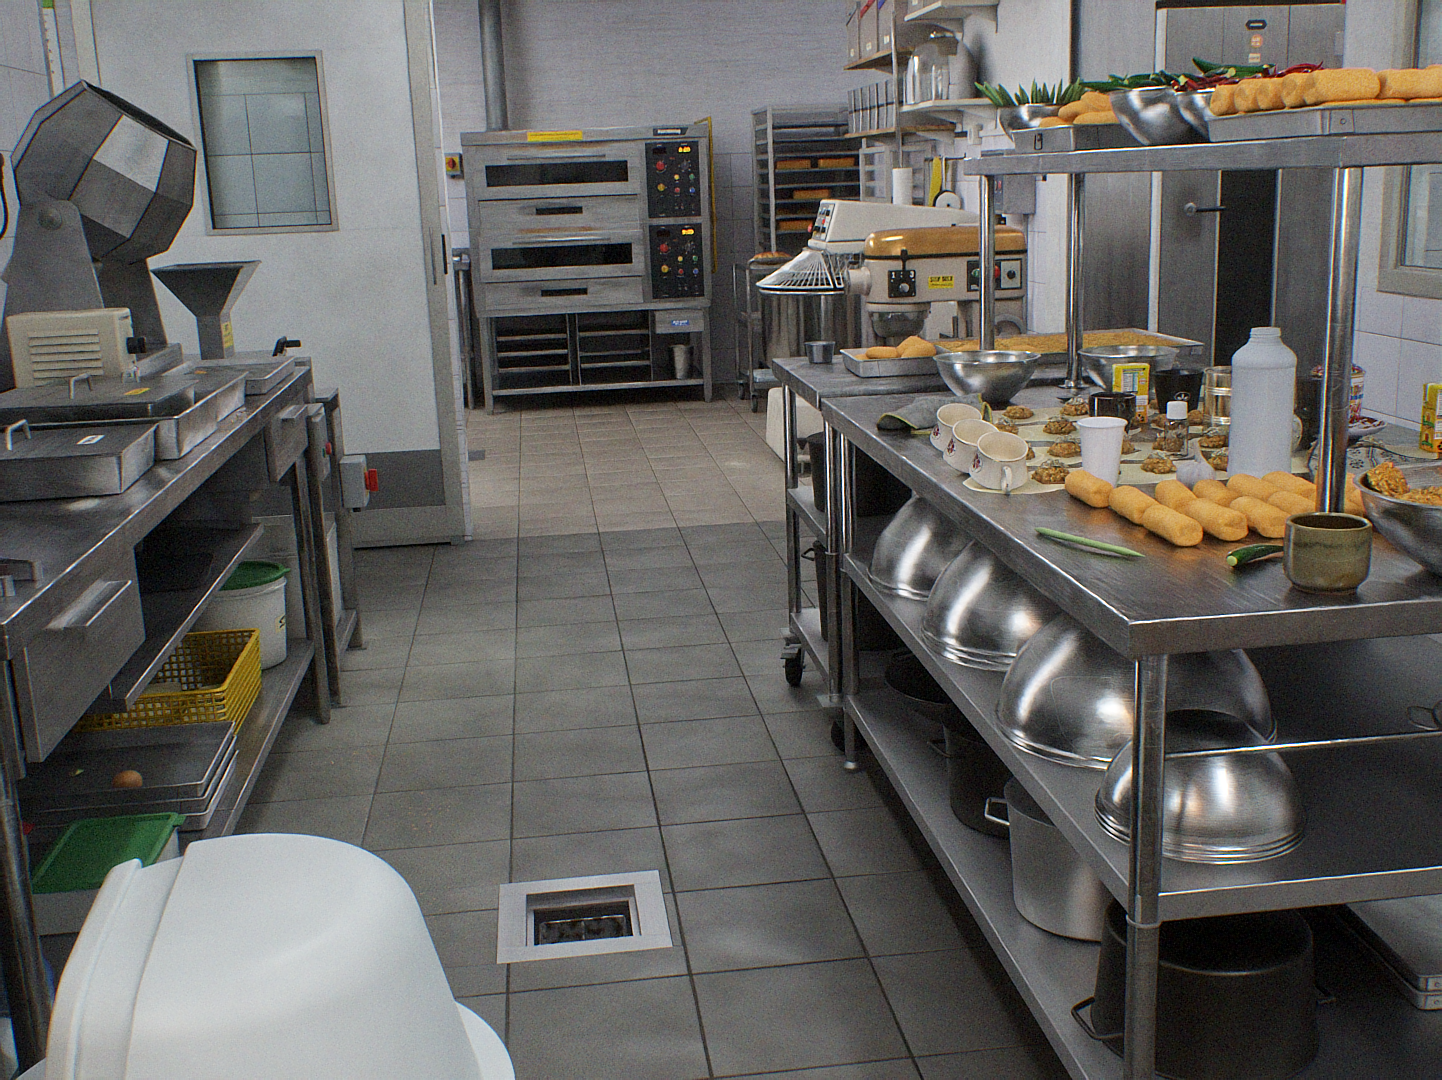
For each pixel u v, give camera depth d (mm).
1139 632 1554
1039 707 2066
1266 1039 1831
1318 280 4954
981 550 2497
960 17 6822
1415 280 3729
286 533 4197
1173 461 2271
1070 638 2082
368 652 4311
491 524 5880
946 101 6391
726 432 7784
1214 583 1676
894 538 2901
